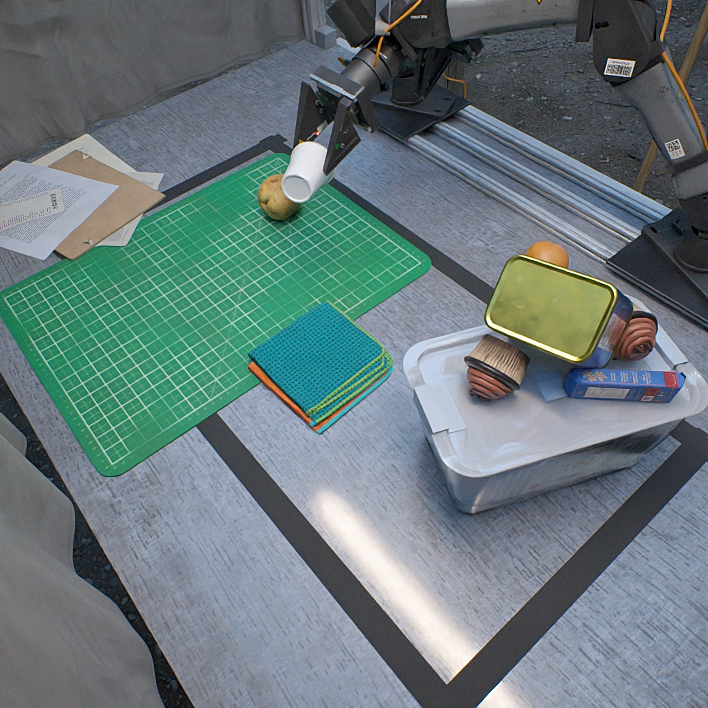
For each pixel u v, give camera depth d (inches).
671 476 29.45
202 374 34.80
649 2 28.42
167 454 31.85
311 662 25.38
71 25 46.33
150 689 23.97
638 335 25.10
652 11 28.50
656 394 24.87
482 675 24.70
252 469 31.02
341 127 33.03
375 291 37.98
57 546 27.39
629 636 25.27
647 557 27.19
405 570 27.46
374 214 42.63
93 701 17.36
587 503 28.88
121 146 49.71
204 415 33.09
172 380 34.67
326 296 37.97
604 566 27.04
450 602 26.51
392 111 48.62
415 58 32.47
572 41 122.41
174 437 32.35
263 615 26.64
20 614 15.18
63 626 17.85
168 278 39.79
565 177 43.78
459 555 27.73
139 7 49.02
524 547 27.78
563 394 26.06
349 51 57.21
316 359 34.26
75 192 45.94
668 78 28.69
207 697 24.81
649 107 29.83
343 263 39.68
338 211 42.92
